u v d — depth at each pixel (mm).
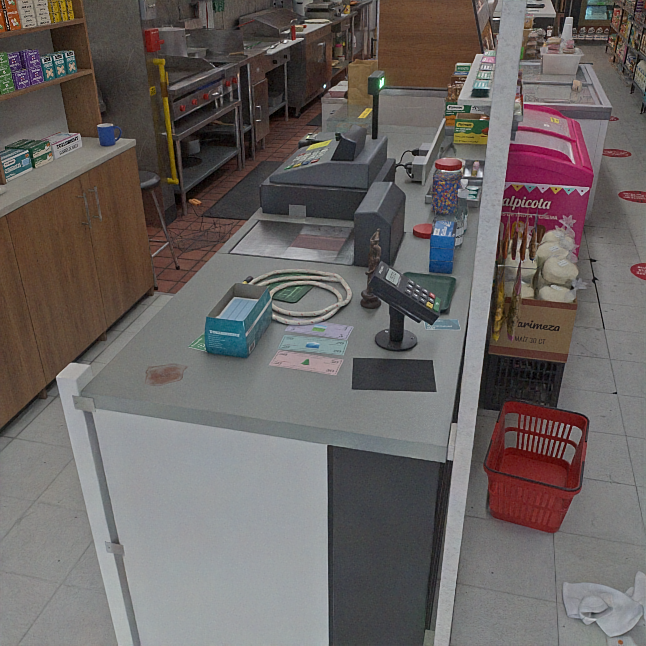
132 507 1597
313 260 2046
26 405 3035
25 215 2795
